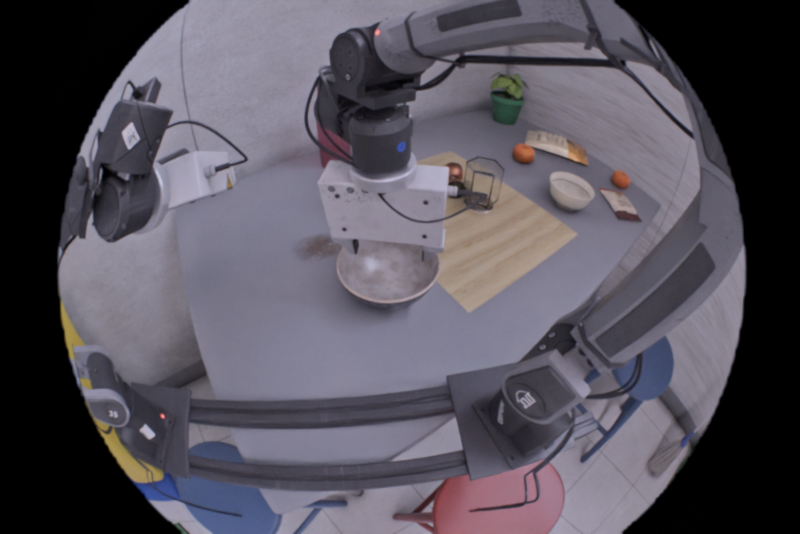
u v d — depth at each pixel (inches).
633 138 31.32
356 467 12.20
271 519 18.02
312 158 32.63
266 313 19.16
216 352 17.00
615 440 36.66
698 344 30.47
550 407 8.53
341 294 20.34
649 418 37.81
